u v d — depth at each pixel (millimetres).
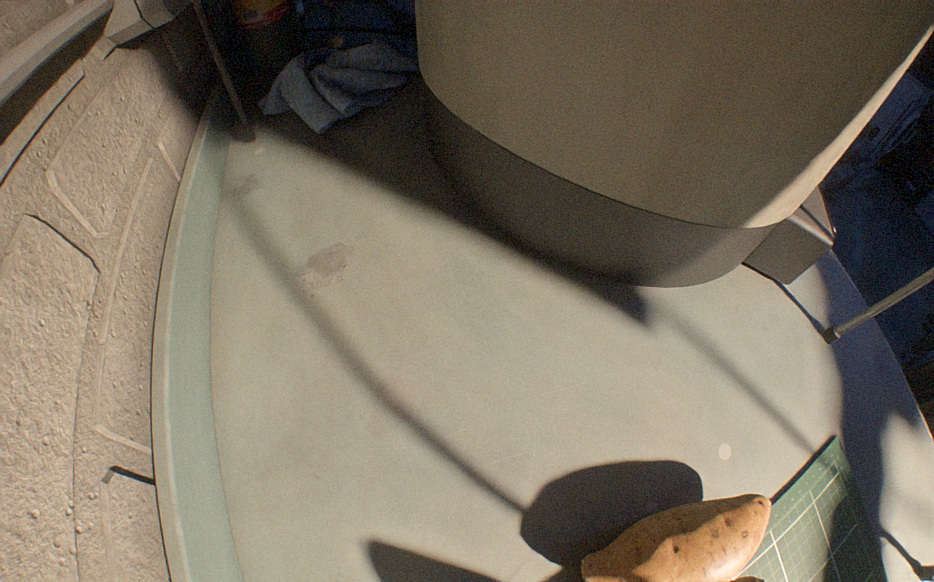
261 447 183
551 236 231
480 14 144
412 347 220
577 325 227
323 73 321
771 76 94
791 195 149
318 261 250
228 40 410
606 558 131
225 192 292
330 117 314
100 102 144
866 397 181
